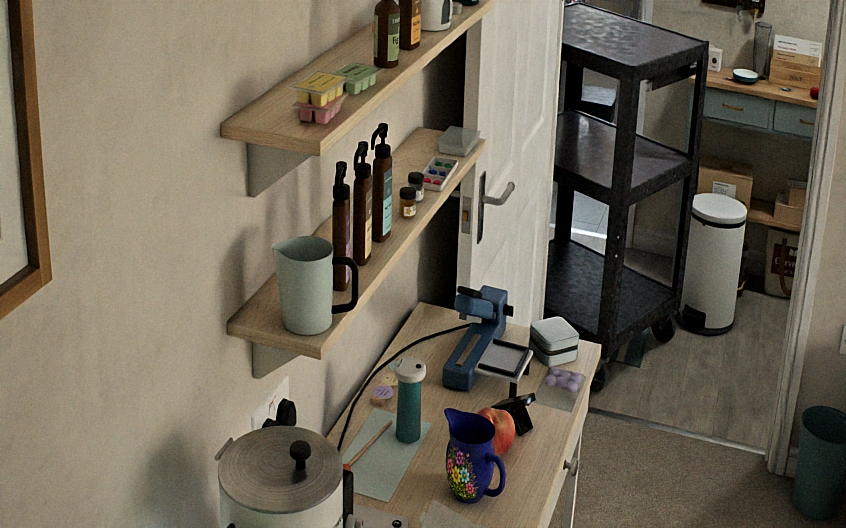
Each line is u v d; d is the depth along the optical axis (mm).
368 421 2271
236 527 1489
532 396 2237
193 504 1713
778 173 4788
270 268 1890
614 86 7428
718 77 4575
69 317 1313
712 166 4730
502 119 2817
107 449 1438
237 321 1749
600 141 4198
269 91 1776
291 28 1836
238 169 1719
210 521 1781
